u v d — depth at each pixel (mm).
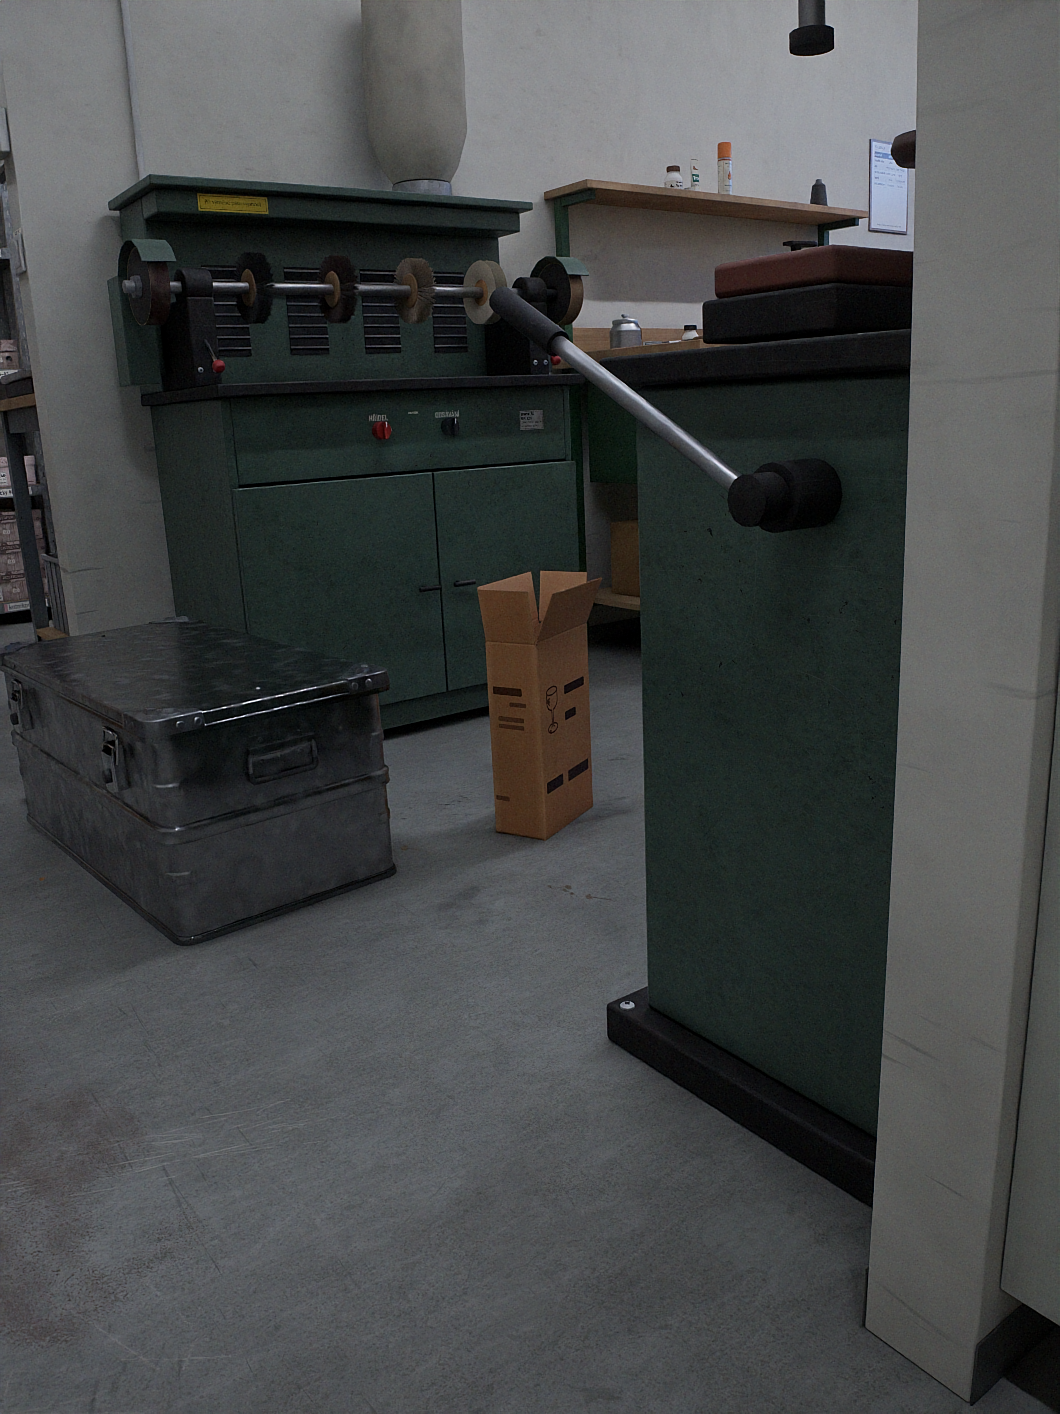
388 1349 894
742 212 3507
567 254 3183
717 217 3562
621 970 1498
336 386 2330
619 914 1665
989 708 694
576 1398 840
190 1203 1077
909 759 751
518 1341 897
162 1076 1296
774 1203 1042
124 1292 964
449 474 2557
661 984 1274
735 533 1046
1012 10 593
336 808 1753
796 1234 1000
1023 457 643
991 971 728
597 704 2850
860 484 920
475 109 2983
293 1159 1139
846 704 977
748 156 3593
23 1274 988
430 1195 1077
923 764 743
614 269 3359
